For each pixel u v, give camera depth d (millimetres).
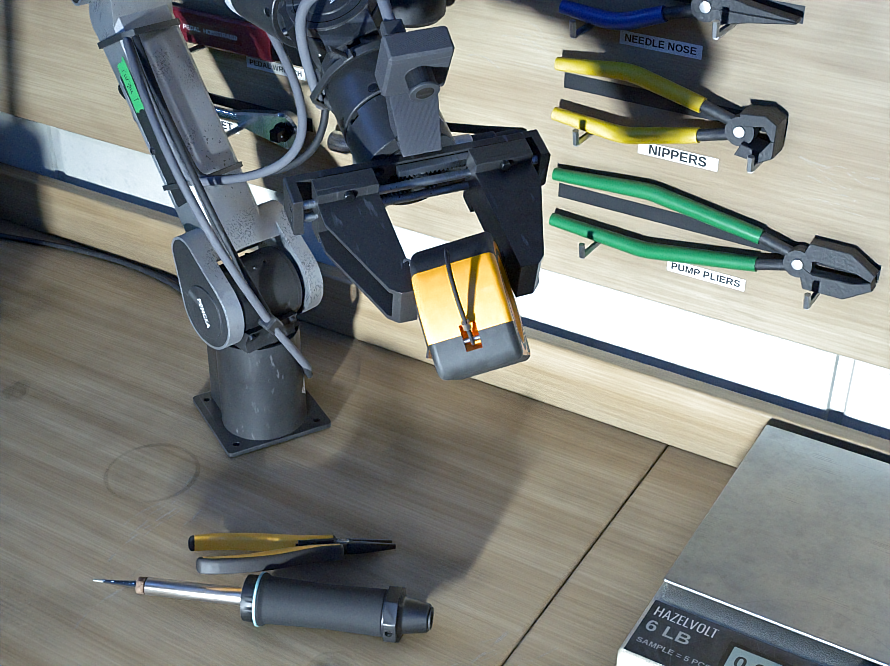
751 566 868
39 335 1212
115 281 1293
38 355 1184
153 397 1130
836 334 961
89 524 992
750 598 843
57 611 916
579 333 1106
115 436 1084
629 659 820
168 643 891
